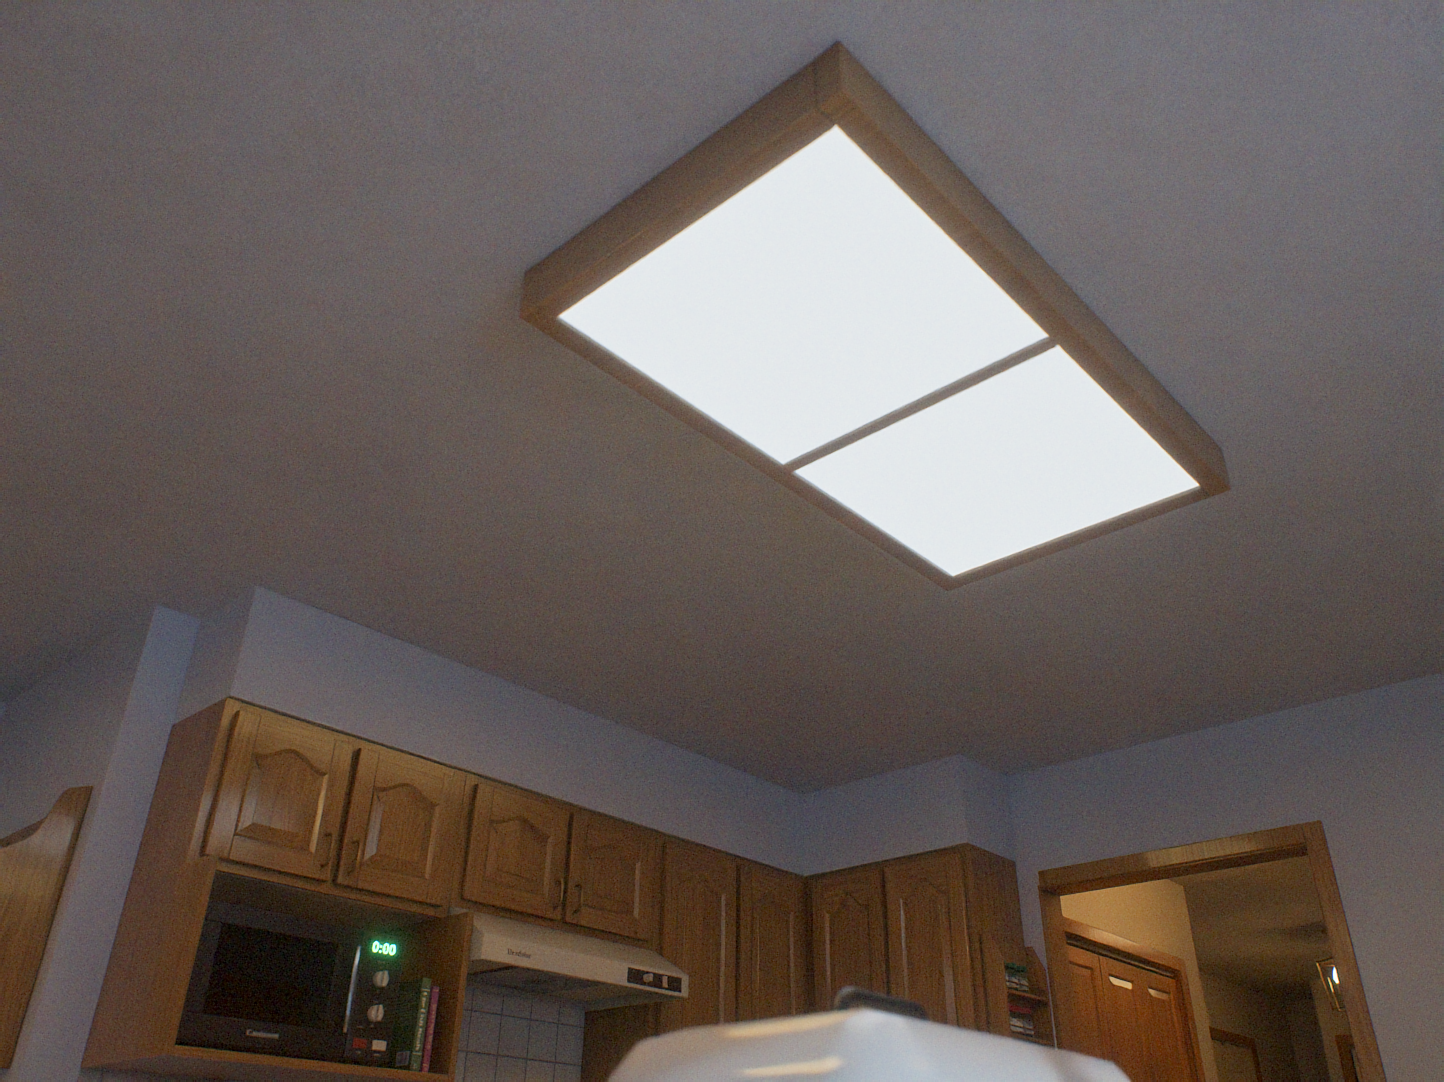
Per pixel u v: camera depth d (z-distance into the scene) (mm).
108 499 2655
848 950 4000
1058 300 1920
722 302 1911
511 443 2436
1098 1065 1178
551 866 3398
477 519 2705
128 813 2882
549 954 3109
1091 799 3947
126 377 2263
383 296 2051
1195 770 3741
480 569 2915
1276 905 5820
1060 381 2076
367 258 1969
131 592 3056
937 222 1736
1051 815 4026
